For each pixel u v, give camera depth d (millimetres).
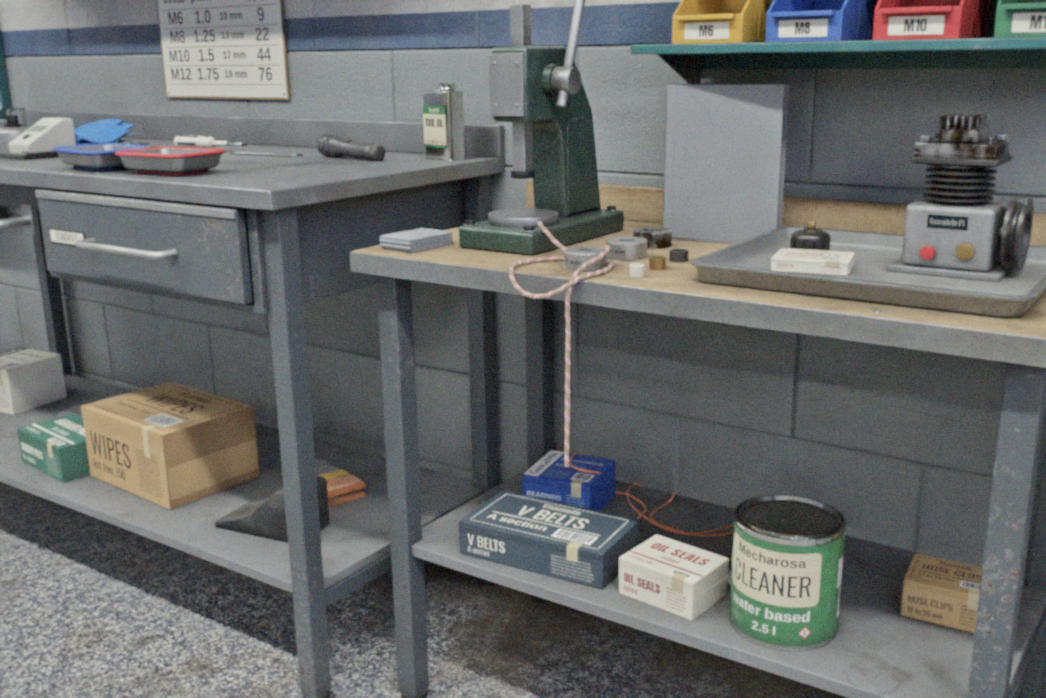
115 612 2145
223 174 1768
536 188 1696
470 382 2125
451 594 2198
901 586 1597
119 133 2241
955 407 1647
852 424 1750
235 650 2001
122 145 1936
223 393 2687
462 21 2002
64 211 1855
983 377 1613
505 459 2200
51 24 2731
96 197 1787
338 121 2212
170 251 1694
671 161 1640
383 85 2149
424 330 2244
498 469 2217
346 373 2412
